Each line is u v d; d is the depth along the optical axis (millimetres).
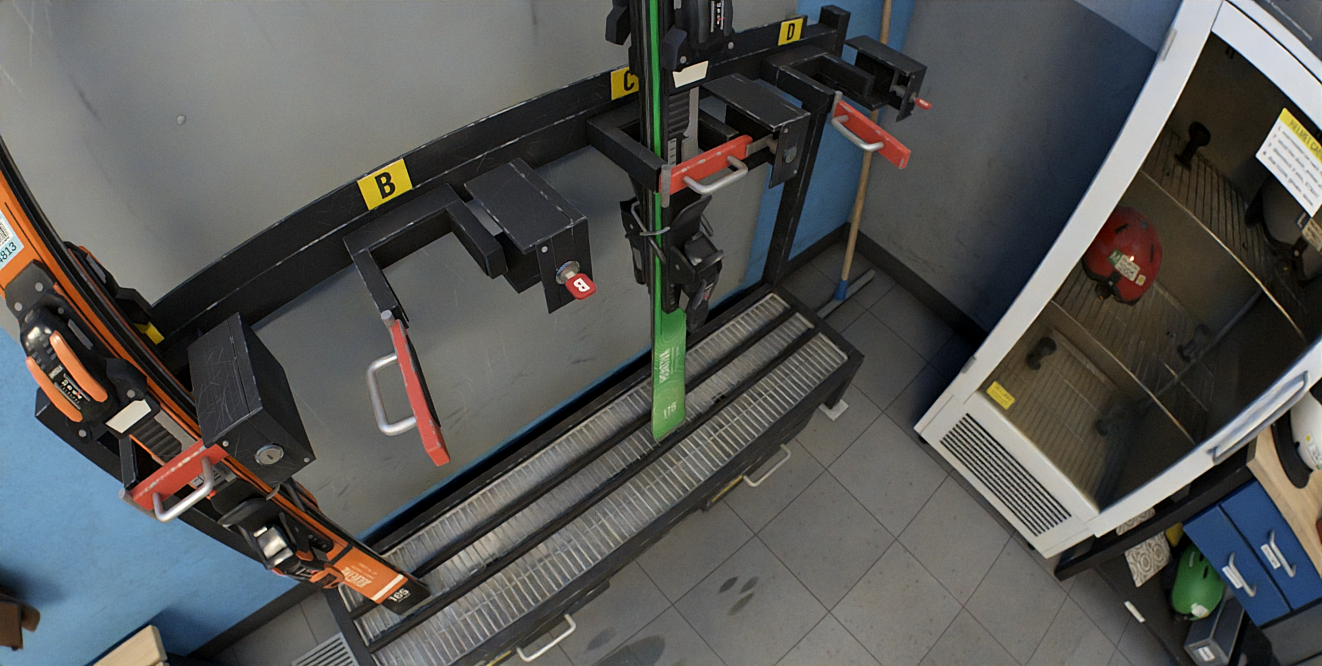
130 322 388
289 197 622
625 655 1230
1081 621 1188
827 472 1535
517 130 661
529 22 695
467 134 615
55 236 268
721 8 521
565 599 1061
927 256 1803
